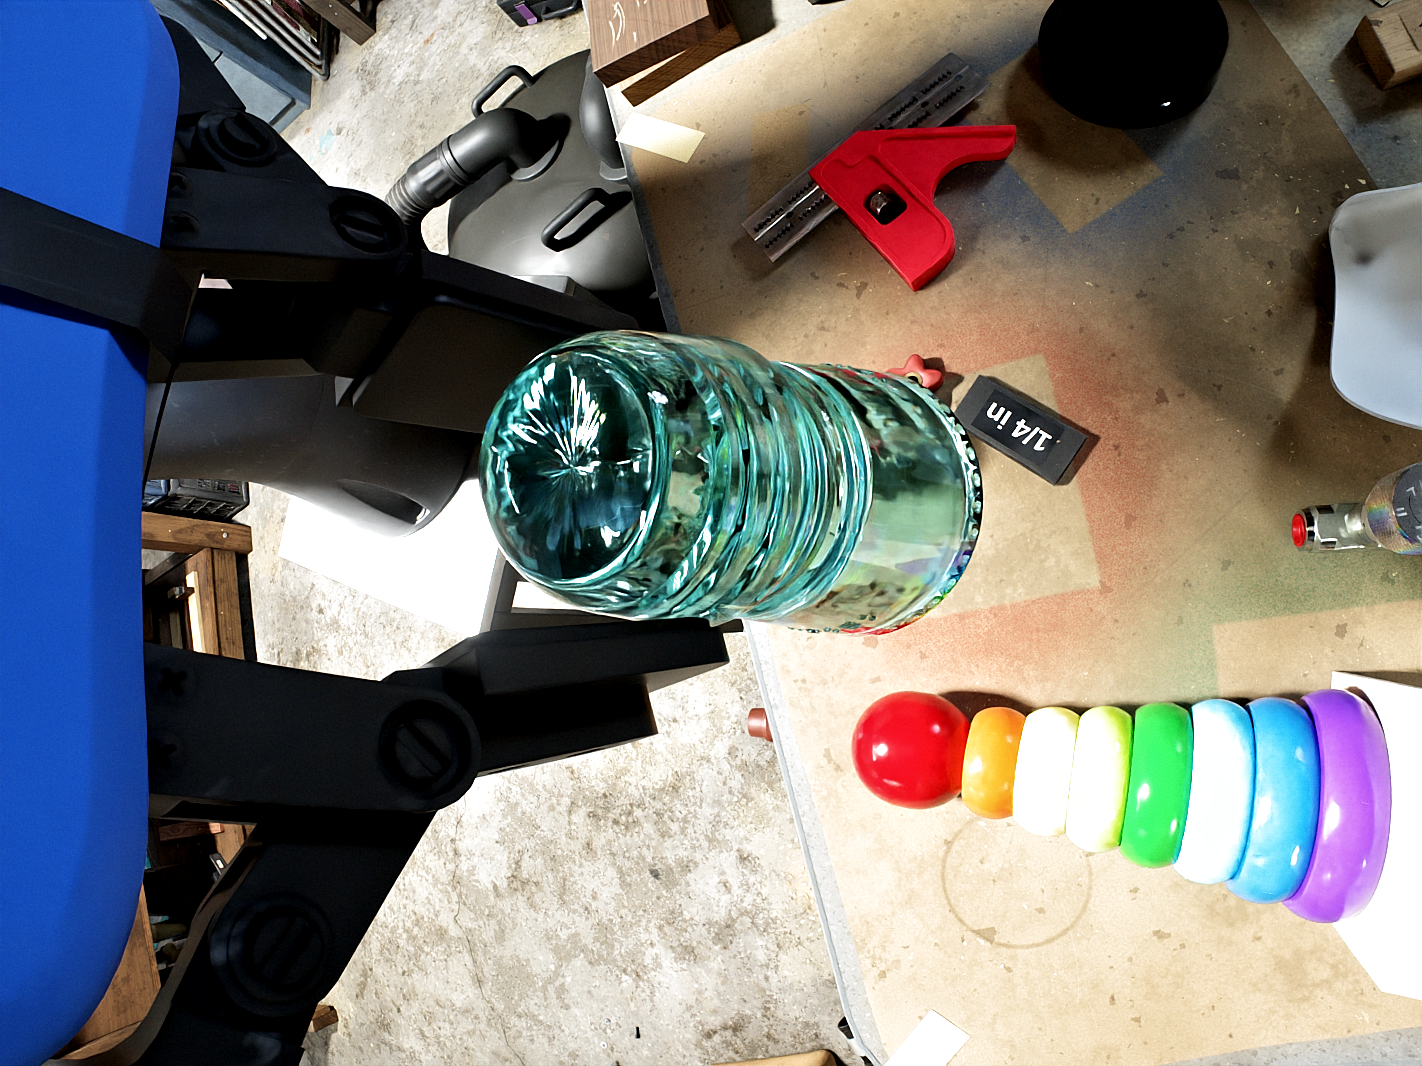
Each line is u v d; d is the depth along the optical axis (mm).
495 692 68
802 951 1235
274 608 2028
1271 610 277
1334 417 272
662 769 1402
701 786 1362
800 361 389
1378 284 263
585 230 872
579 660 77
